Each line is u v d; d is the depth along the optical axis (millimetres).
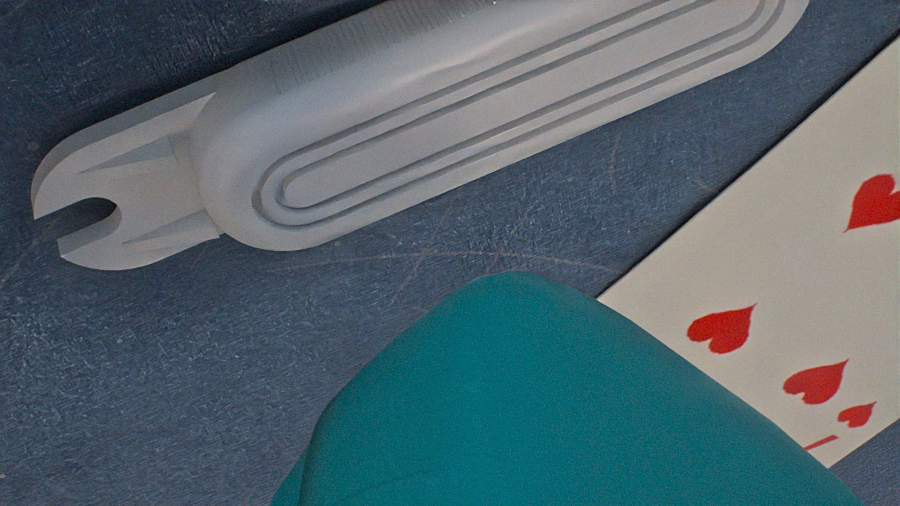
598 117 143
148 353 166
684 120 163
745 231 177
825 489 58
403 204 143
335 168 137
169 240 146
